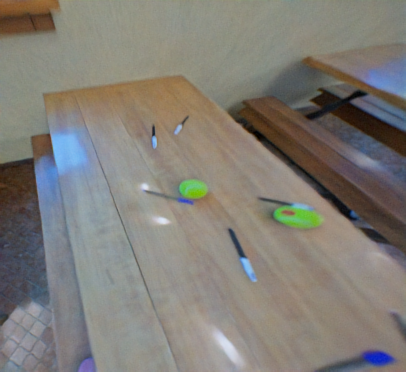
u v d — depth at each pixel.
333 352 0.235
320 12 0.564
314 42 0.700
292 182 0.384
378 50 0.747
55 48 0.479
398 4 0.606
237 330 0.248
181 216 0.344
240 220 0.338
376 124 0.914
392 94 0.570
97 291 0.276
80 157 0.432
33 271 0.873
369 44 0.800
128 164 0.418
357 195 0.684
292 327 0.249
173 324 0.253
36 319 0.768
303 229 0.327
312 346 0.238
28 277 0.859
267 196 0.366
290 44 0.679
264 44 0.647
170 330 0.249
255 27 0.563
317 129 0.852
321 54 0.732
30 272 0.872
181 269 0.292
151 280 0.284
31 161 1.247
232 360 0.232
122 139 0.465
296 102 1.321
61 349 0.427
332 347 0.237
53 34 0.442
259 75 0.843
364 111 0.935
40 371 0.680
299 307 0.262
